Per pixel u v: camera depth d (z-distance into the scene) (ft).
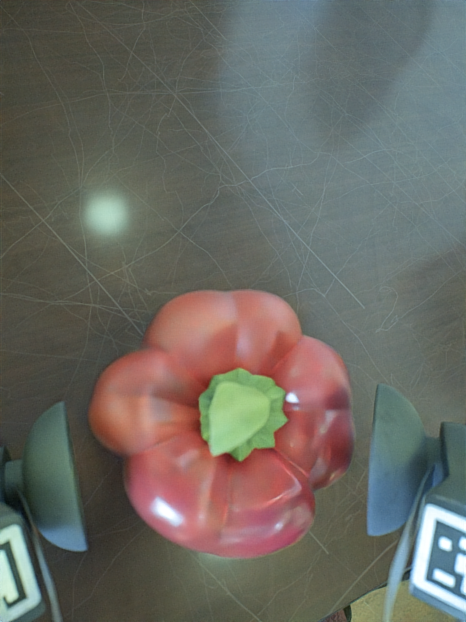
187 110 0.814
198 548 0.370
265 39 0.920
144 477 0.364
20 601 0.281
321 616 0.608
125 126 0.771
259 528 0.360
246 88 0.866
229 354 0.420
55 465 0.333
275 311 0.415
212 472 0.373
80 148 0.736
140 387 0.376
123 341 0.657
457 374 0.784
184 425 0.394
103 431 0.373
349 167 0.869
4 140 0.707
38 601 0.288
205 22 0.893
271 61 0.905
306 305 0.751
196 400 0.412
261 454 0.403
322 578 0.624
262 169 0.815
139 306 0.679
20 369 0.610
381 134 0.918
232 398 0.266
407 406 0.364
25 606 0.283
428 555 0.280
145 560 0.577
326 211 0.822
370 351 0.755
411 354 0.773
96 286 0.672
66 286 0.661
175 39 0.860
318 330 0.742
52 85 0.760
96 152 0.741
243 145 0.821
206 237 0.744
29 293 0.644
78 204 0.705
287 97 0.885
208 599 0.581
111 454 0.606
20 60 0.760
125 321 0.667
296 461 0.404
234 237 0.757
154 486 0.358
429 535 0.279
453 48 1.072
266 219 0.784
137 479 0.369
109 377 0.386
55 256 0.670
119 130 0.765
